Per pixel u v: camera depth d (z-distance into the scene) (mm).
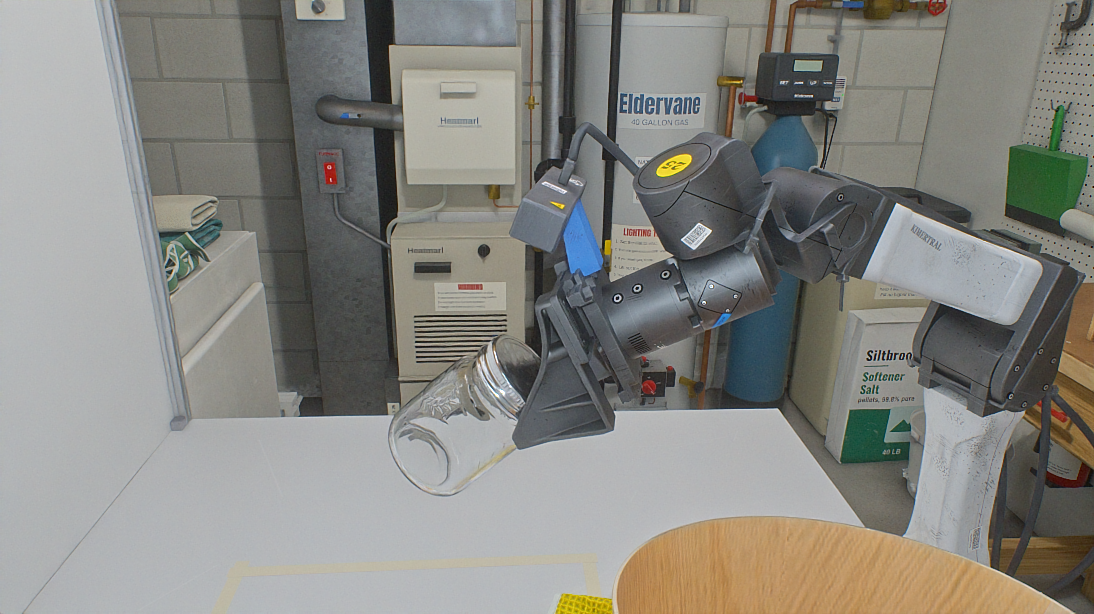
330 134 1983
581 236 485
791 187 487
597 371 569
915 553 492
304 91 1938
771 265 483
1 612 795
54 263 893
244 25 2422
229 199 2623
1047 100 2095
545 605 852
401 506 1023
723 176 436
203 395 1419
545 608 847
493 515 1007
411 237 1979
